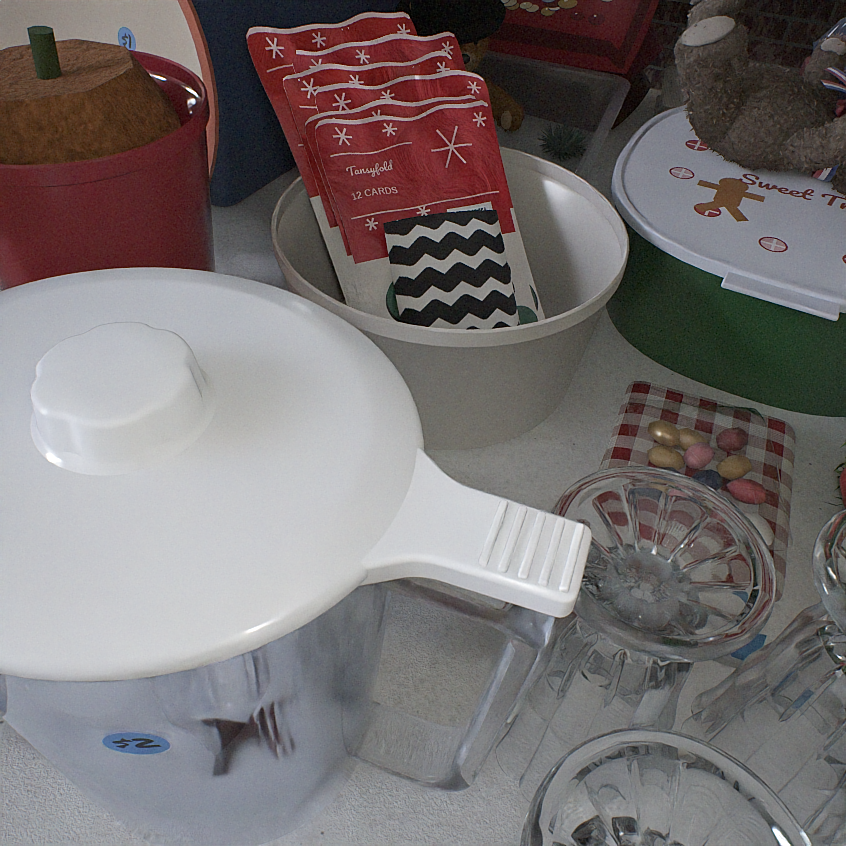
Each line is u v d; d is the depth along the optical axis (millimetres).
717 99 528
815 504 492
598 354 587
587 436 525
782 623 430
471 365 439
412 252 496
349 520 207
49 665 177
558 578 200
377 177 511
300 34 531
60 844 335
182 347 226
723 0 558
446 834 345
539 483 493
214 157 571
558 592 197
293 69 528
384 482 218
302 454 221
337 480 215
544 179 562
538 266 597
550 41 773
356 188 507
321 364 249
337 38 542
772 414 549
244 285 280
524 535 209
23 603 184
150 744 221
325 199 519
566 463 506
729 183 565
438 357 433
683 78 523
